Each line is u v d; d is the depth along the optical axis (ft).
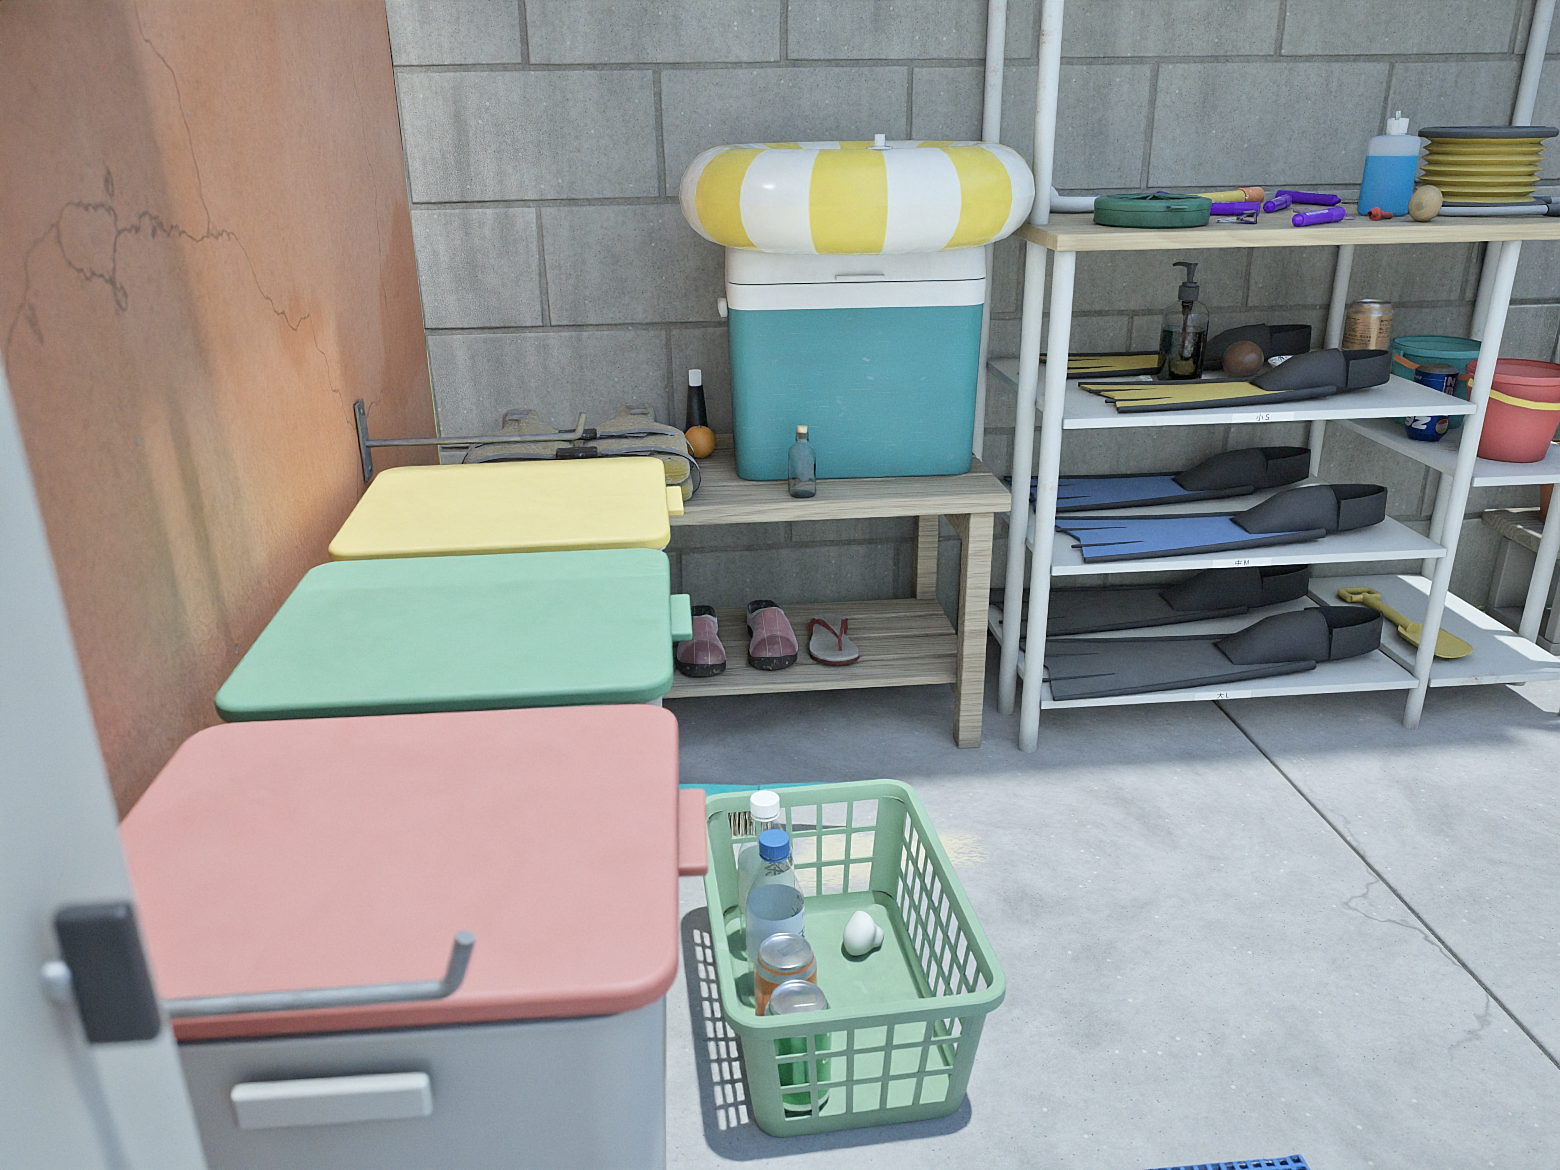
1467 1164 3.710
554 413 6.676
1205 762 5.986
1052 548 5.713
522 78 6.028
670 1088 4.043
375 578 3.784
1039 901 4.963
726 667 6.261
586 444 5.820
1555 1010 4.330
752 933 4.278
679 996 4.461
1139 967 4.576
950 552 7.209
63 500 2.534
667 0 5.958
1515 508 7.378
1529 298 6.952
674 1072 4.110
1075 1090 4.011
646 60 6.051
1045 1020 4.319
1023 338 5.741
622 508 4.413
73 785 1.074
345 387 4.807
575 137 6.154
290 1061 2.046
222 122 3.572
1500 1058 4.118
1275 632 6.265
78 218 2.656
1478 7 6.324
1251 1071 4.078
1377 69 6.396
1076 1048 4.189
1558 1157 3.730
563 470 4.887
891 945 4.696
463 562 3.908
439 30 5.913
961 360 5.668
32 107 2.481
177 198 3.210
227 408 3.505
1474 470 5.862
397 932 2.151
